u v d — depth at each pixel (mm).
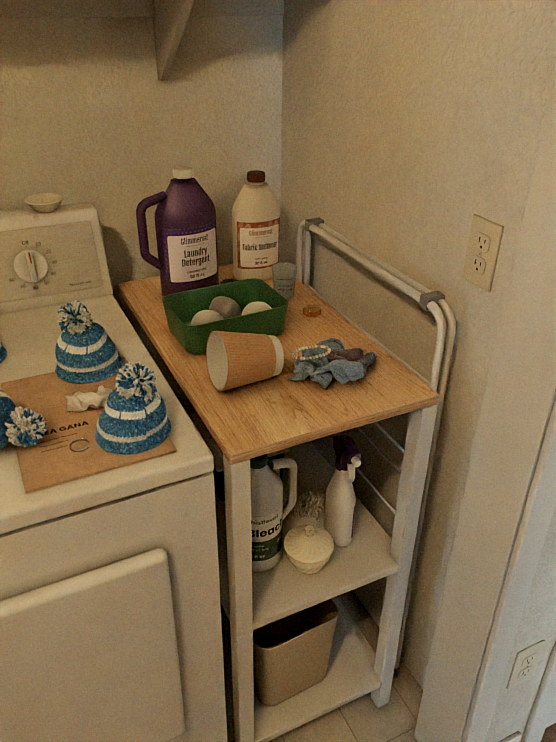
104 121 1460
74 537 920
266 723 1455
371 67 1257
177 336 1255
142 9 1372
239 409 1081
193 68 1488
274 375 1146
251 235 1457
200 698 1240
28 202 1330
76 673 1012
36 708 1011
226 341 1078
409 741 1527
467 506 1140
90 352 1098
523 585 1113
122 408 926
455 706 1334
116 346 1225
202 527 1022
